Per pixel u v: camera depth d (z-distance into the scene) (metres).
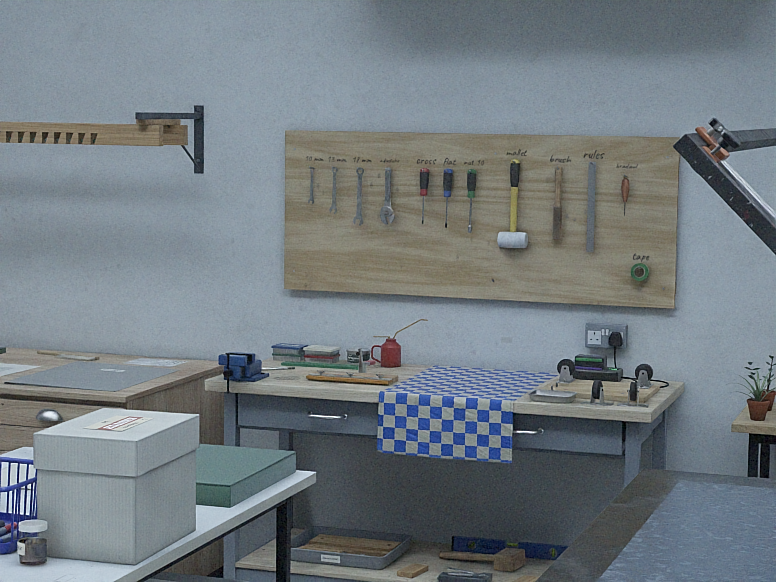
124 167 6.670
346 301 6.420
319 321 6.463
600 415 5.474
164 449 3.625
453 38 6.185
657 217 5.973
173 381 6.119
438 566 6.002
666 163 5.945
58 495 3.563
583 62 6.038
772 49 5.822
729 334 5.962
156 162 6.623
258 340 6.554
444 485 6.362
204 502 4.061
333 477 6.506
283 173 6.453
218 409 6.517
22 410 5.918
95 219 6.734
